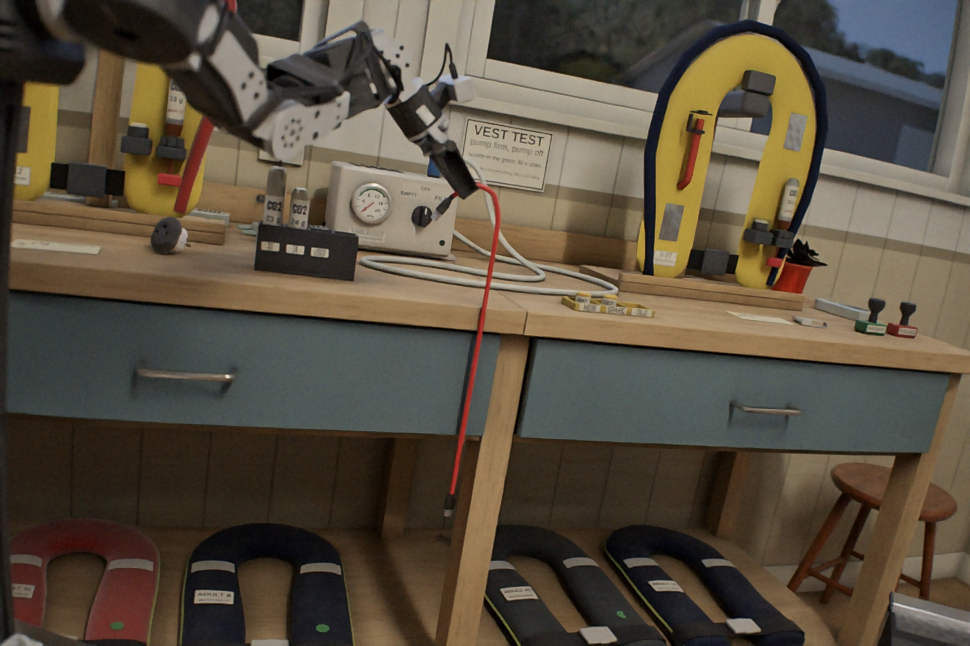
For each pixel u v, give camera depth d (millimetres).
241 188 1510
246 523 1697
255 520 1701
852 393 1324
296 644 1252
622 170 1762
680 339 1179
